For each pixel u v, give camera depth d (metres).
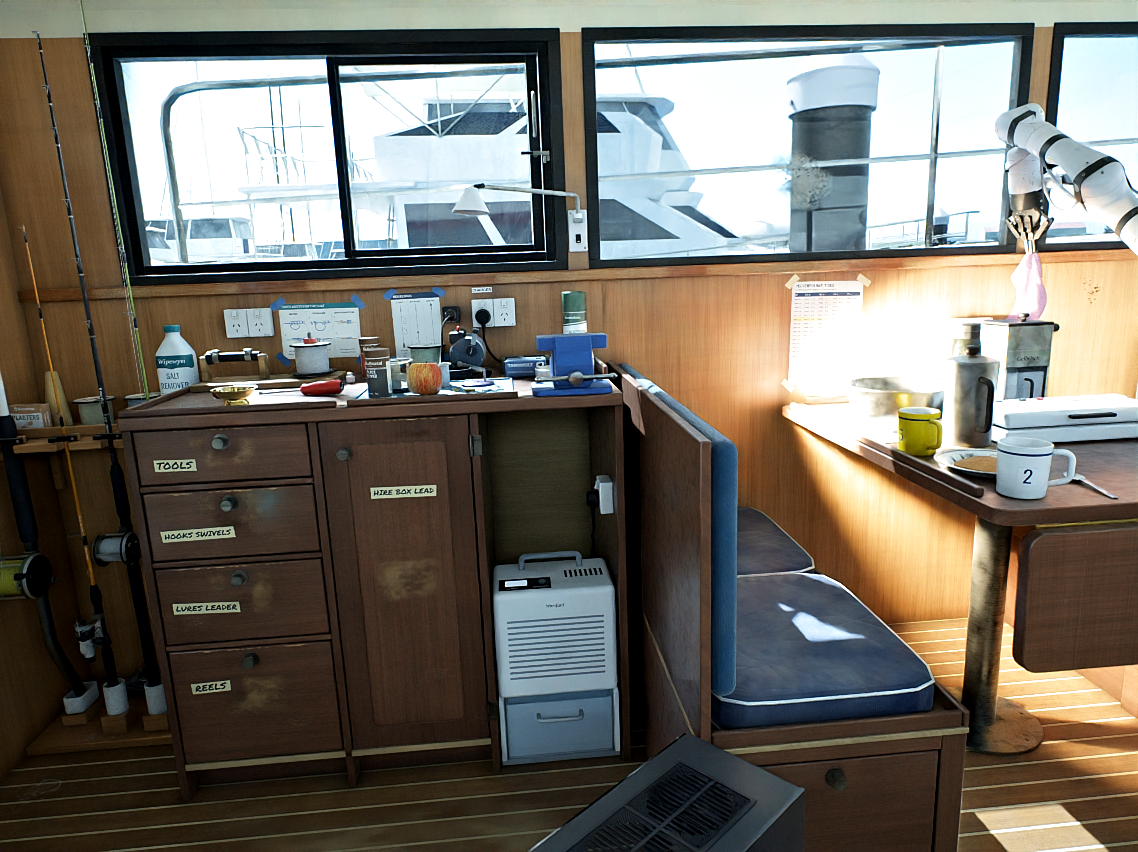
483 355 1.897
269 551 1.572
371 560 1.598
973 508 1.269
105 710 2.004
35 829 1.602
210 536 1.554
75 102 1.856
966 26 2.011
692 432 1.163
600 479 1.694
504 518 2.163
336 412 1.515
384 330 2.037
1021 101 2.065
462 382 1.726
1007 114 1.824
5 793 1.720
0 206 1.875
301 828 1.575
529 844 1.508
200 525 1.548
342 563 1.591
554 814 1.588
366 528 1.583
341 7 1.867
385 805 1.635
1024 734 1.782
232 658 1.613
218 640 1.602
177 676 1.610
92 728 1.924
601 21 1.929
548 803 1.622
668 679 1.449
